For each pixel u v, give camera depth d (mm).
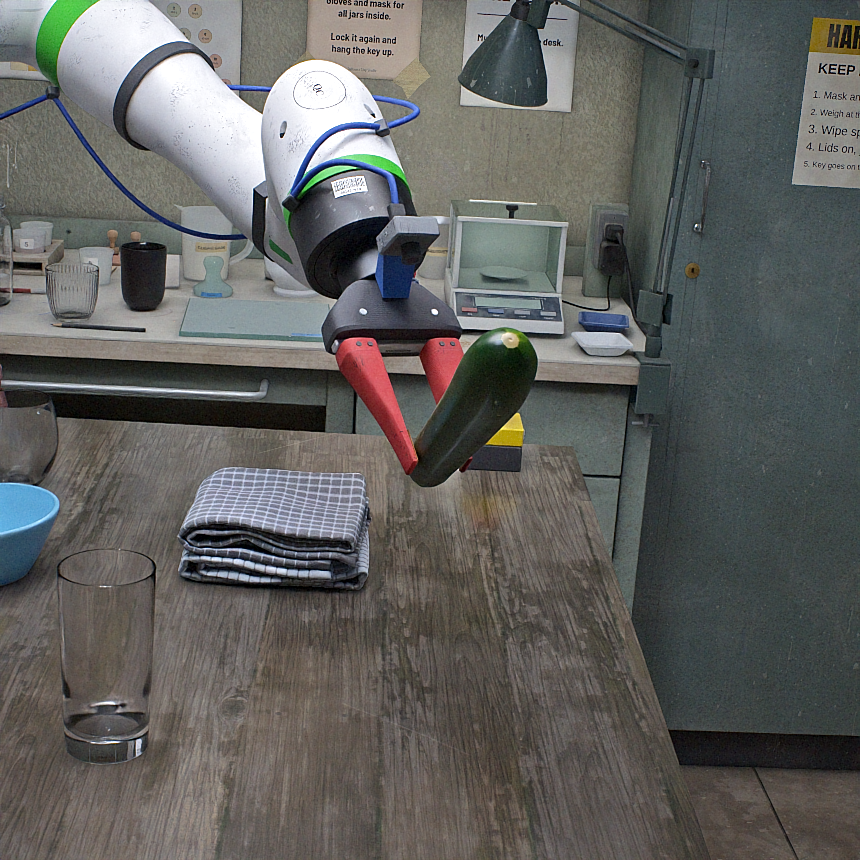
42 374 2456
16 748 1162
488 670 1340
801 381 2761
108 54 1452
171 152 1446
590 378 2449
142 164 2986
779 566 2868
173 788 1123
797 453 2802
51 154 2973
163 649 1338
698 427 2778
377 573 1530
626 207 2849
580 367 2442
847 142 2635
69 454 1810
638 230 2938
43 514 1497
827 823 2868
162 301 2642
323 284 1227
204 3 2901
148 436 1893
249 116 1420
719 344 2733
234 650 1346
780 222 2672
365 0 2912
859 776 3043
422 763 1181
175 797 1111
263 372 2472
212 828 1076
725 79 2594
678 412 2768
